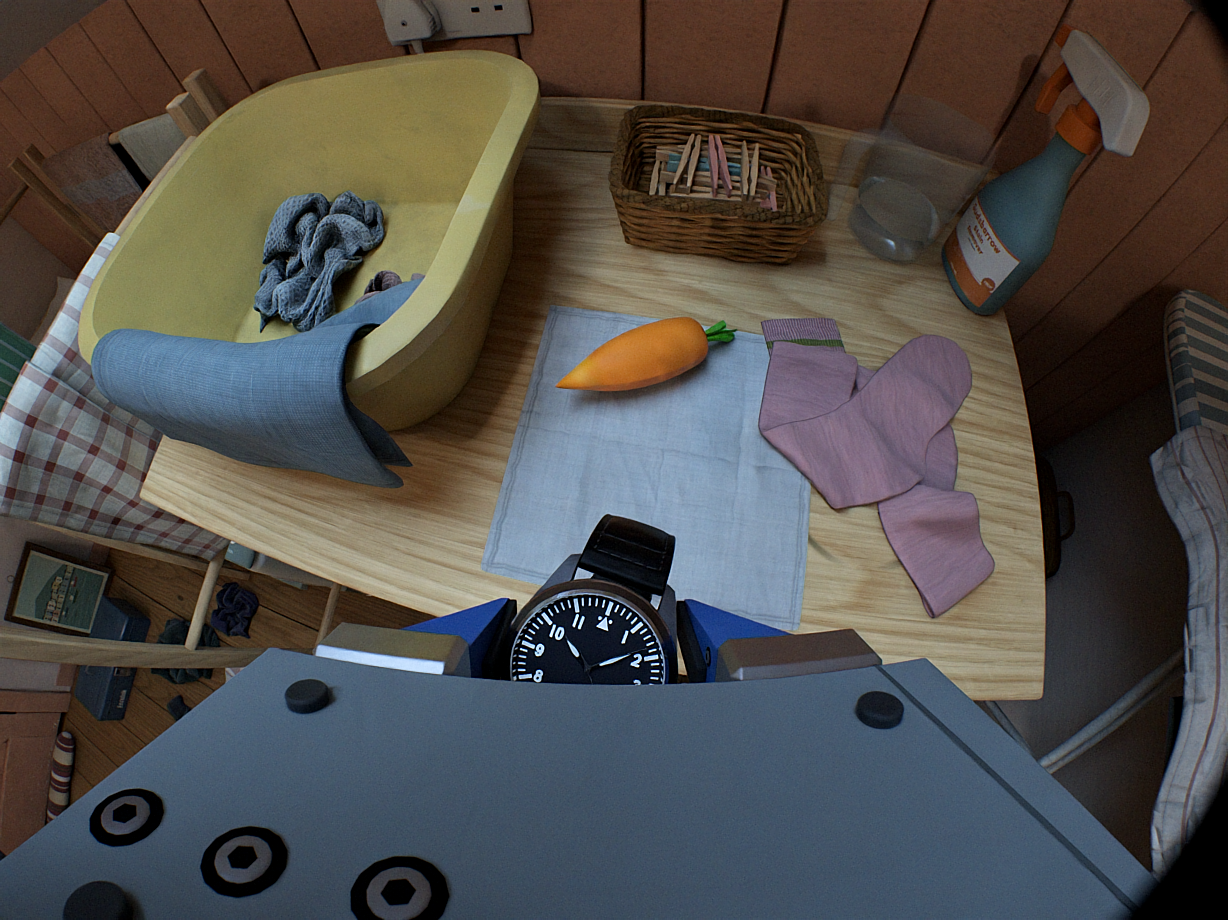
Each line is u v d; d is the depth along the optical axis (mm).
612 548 107
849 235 385
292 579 823
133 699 1080
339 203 421
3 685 848
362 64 348
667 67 386
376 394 272
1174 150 215
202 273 371
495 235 333
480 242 236
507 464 334
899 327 341
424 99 358
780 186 407
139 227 305
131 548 827
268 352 204
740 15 321
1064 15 197
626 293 383
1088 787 400
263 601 1187
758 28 326
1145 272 339
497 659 97
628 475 321
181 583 1232
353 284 422
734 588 281
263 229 430
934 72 297
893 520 273
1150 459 267
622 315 373
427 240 432
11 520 943
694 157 364
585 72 410
